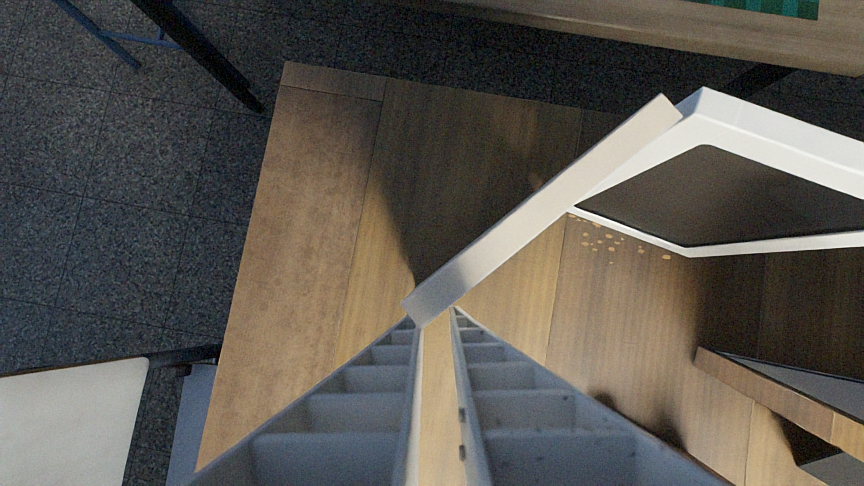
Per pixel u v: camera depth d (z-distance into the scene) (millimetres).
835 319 299
